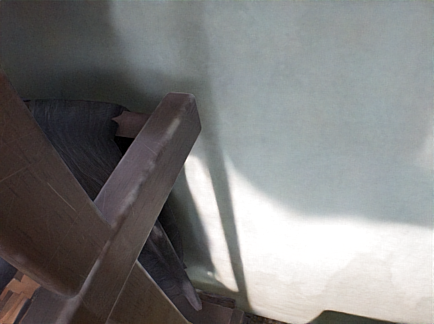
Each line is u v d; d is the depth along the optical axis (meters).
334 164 0.357
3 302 0.835
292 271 0.617
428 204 0.356
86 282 0.167
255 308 0.901
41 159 0.128
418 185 0.338
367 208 0.398
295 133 0.340
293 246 0.536
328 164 0.360
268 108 0.325
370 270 0.522
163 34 0.294
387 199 0.373
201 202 0.516
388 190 0.360
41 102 0.305
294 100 0.307
